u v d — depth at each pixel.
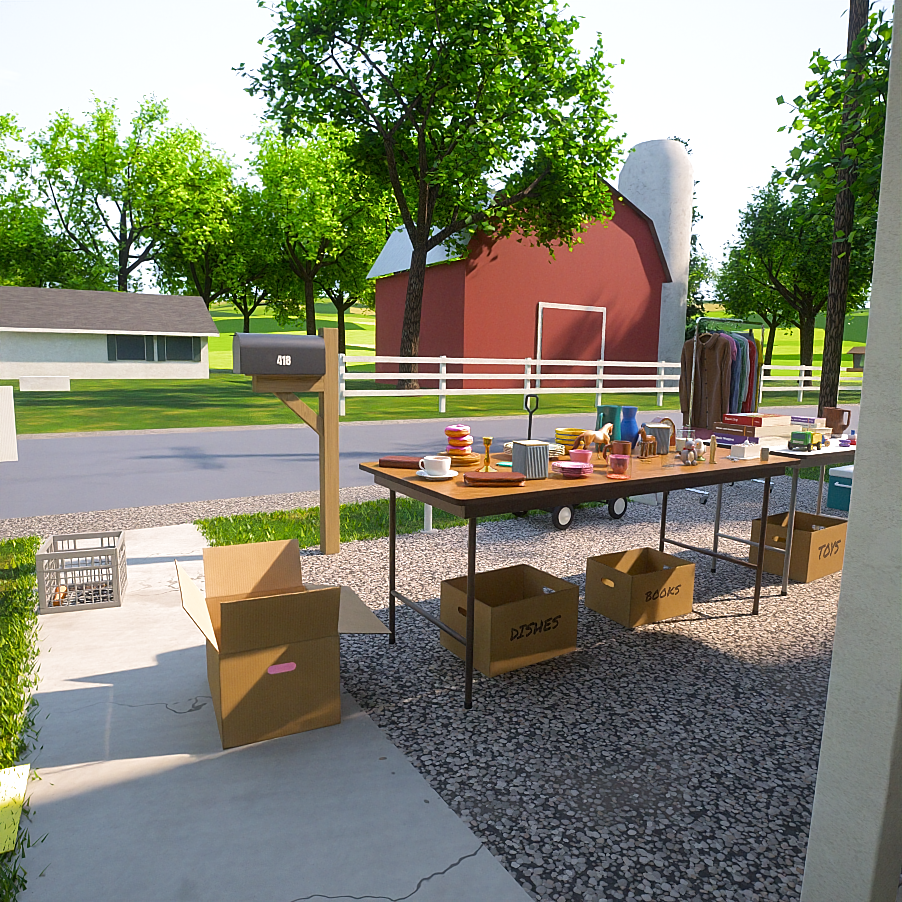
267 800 1.659
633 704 2.170
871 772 0.985
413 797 1.685
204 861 1.446
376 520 4.615
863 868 1.001
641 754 1.888
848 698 1.012
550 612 2.470
